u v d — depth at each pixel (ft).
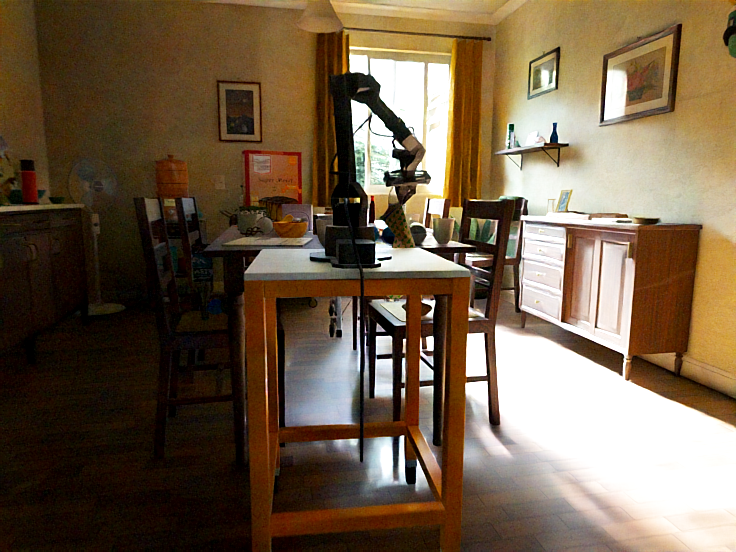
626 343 8.383
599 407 7.401
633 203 9.860
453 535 3.867
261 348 3.459
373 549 4.384
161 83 13.823
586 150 11.255
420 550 4.375
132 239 14.262
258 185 9.082
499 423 6.806
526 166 13.843
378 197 15.488
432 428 6.694
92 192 12.727
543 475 5.573
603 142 10.687
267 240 5.996
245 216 7.146
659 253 8.196
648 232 8.098
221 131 14.269
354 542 4.472
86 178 12.557
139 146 13.945
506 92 14.874
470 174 15.832
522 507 4.993
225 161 14.450
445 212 8.645
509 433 6.565
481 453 6.046
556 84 12.261
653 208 9.356
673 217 8.903
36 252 9.309
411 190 5.138
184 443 6.248
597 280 9.105
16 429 6.595
